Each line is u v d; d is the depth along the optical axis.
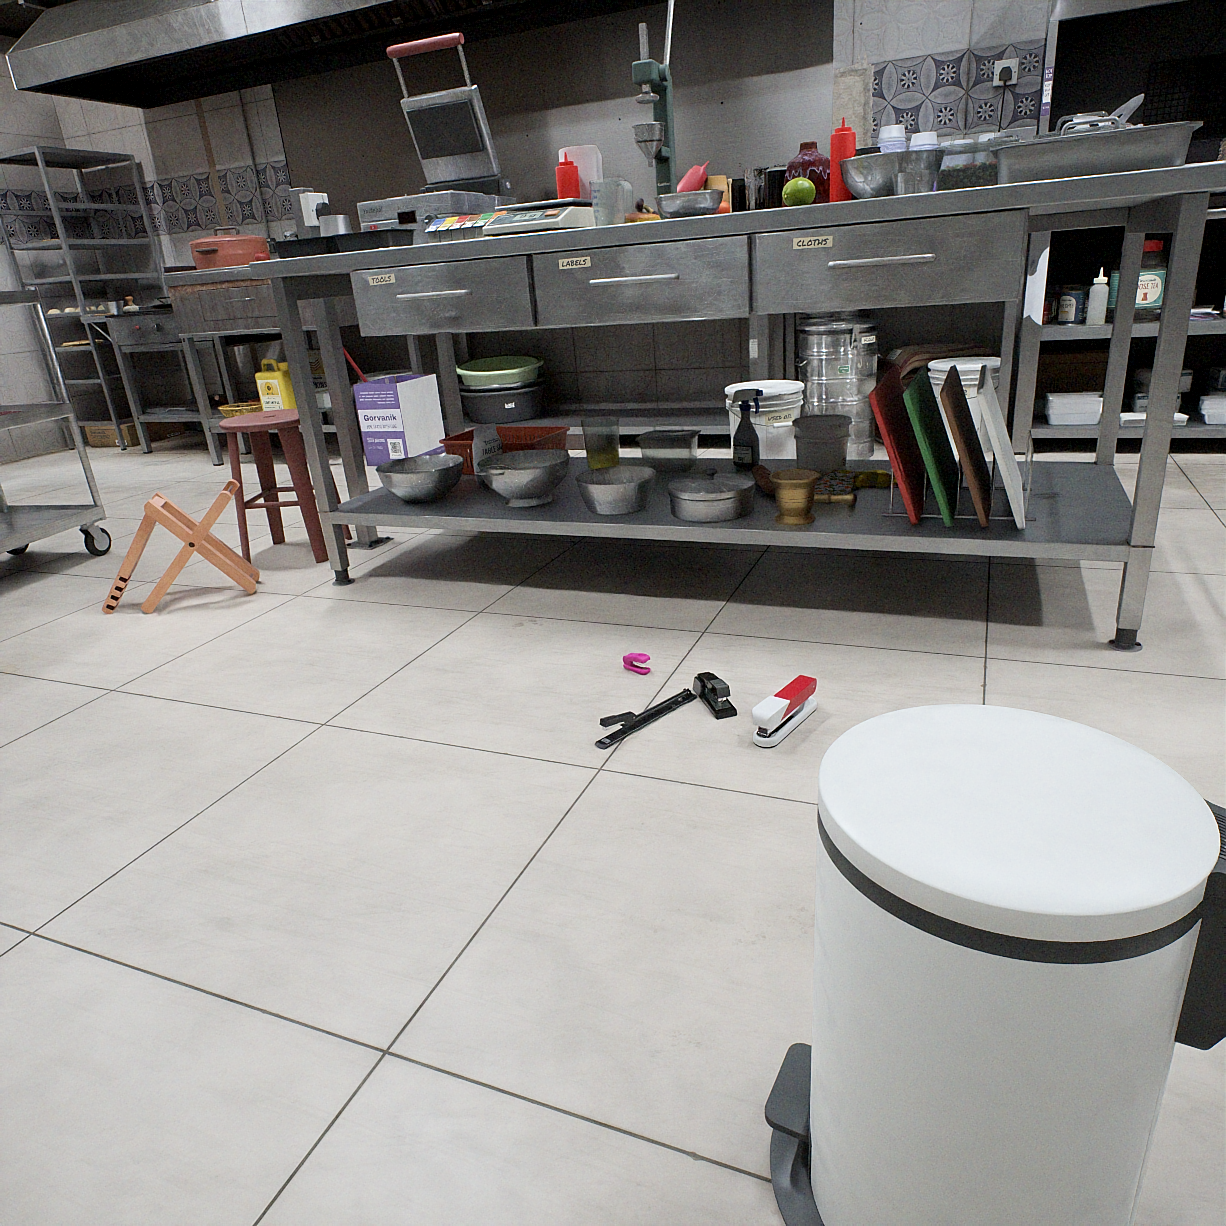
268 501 2.890
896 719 0.703
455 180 2.578
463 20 4.121
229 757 1.602
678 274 1.772
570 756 1.513
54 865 1.329
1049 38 2.954
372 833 1.344
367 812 1.399
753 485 2.054
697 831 1.286
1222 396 3.173
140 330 4.673
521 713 1.676
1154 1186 0.761
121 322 4.704
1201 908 0.530
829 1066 0.669
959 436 1.749
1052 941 0.503
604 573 2.414
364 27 4.221
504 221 1.951
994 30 3.368
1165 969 0.524
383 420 4.011
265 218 4.941
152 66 4.714
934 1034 0.560
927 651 1.796
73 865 1.325
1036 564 2.222
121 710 1.825
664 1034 0.951
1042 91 3.031
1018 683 1.637
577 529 2.122
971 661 1.738
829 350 3.314
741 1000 0.987
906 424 2.062
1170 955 0.521
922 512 1.932
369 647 2.043
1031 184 1.485
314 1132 0.872
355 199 4.687
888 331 3.875
